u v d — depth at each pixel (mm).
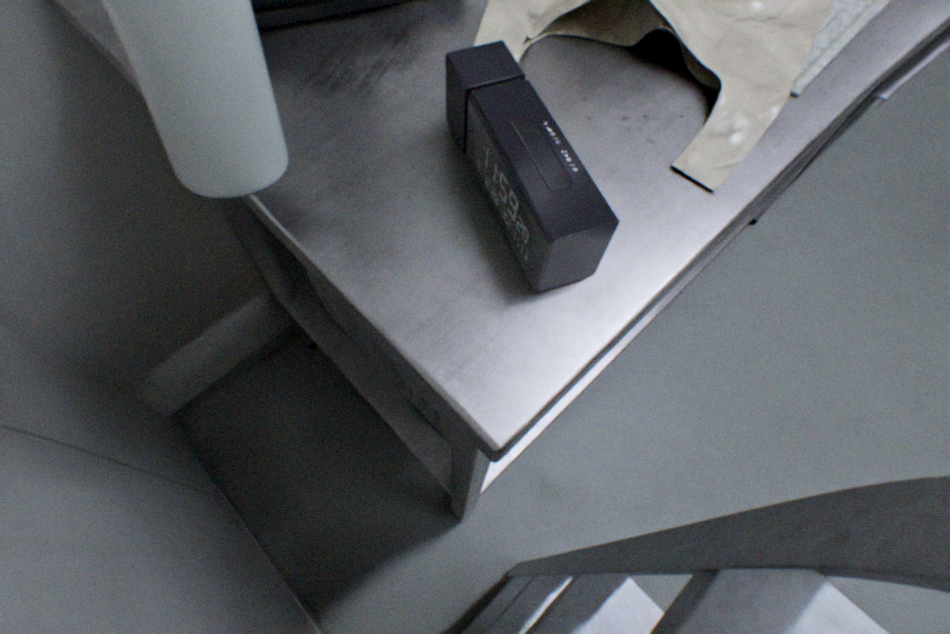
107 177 725
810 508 196
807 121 473
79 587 485
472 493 780
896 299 1423
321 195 425
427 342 365
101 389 929
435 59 506
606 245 355
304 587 1079
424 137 457
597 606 463
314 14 526
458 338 366
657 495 1174
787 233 1523
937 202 1581
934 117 1746
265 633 770
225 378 1261
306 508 1151
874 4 543
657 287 388
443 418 853
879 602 1088
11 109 603
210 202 882
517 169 350
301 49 511
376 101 478
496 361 359
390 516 1146
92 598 488
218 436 1223
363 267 393
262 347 1285
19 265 723
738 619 220
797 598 224
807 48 505
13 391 646
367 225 412
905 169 1644
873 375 1317
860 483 1192
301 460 1200
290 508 1151
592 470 1198
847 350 1349
